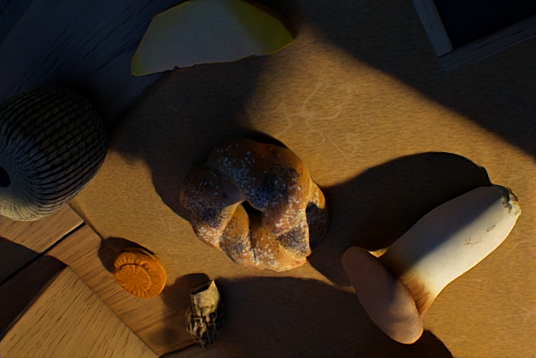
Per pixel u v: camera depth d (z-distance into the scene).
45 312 0.333
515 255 0.276
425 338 0.323
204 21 0.238
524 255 0.274
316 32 0.244
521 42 0.221
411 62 0.239
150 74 0.277
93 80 0.288
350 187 0.281
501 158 0.251
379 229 0.290
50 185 0.247
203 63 0.249
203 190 0.272
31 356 0.306
